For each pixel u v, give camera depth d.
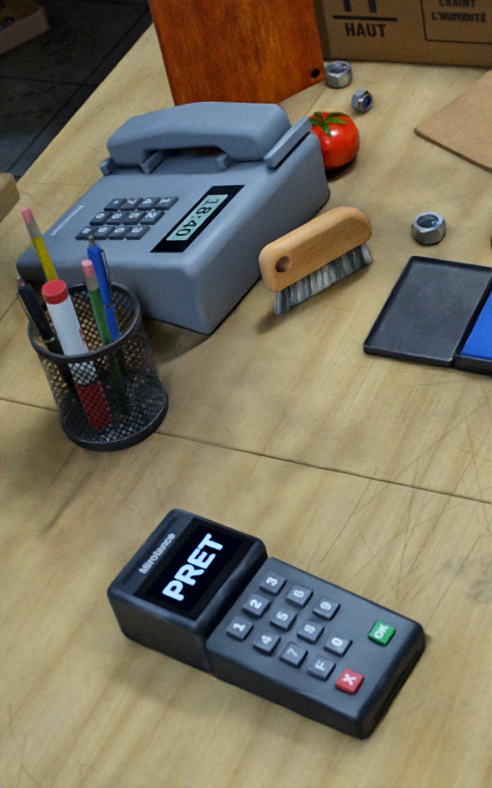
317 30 1.375
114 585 0.950
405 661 0.913
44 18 3.417
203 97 1.346
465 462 1.042
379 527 1.014
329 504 1.036
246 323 1.184
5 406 1.164
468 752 0.880
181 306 1.168
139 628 0.956
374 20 1.386
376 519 1.019
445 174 1.277
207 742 0.916
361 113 1.363
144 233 1.197
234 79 1.354
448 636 0.941
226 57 1.336
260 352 1.158
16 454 1.124
